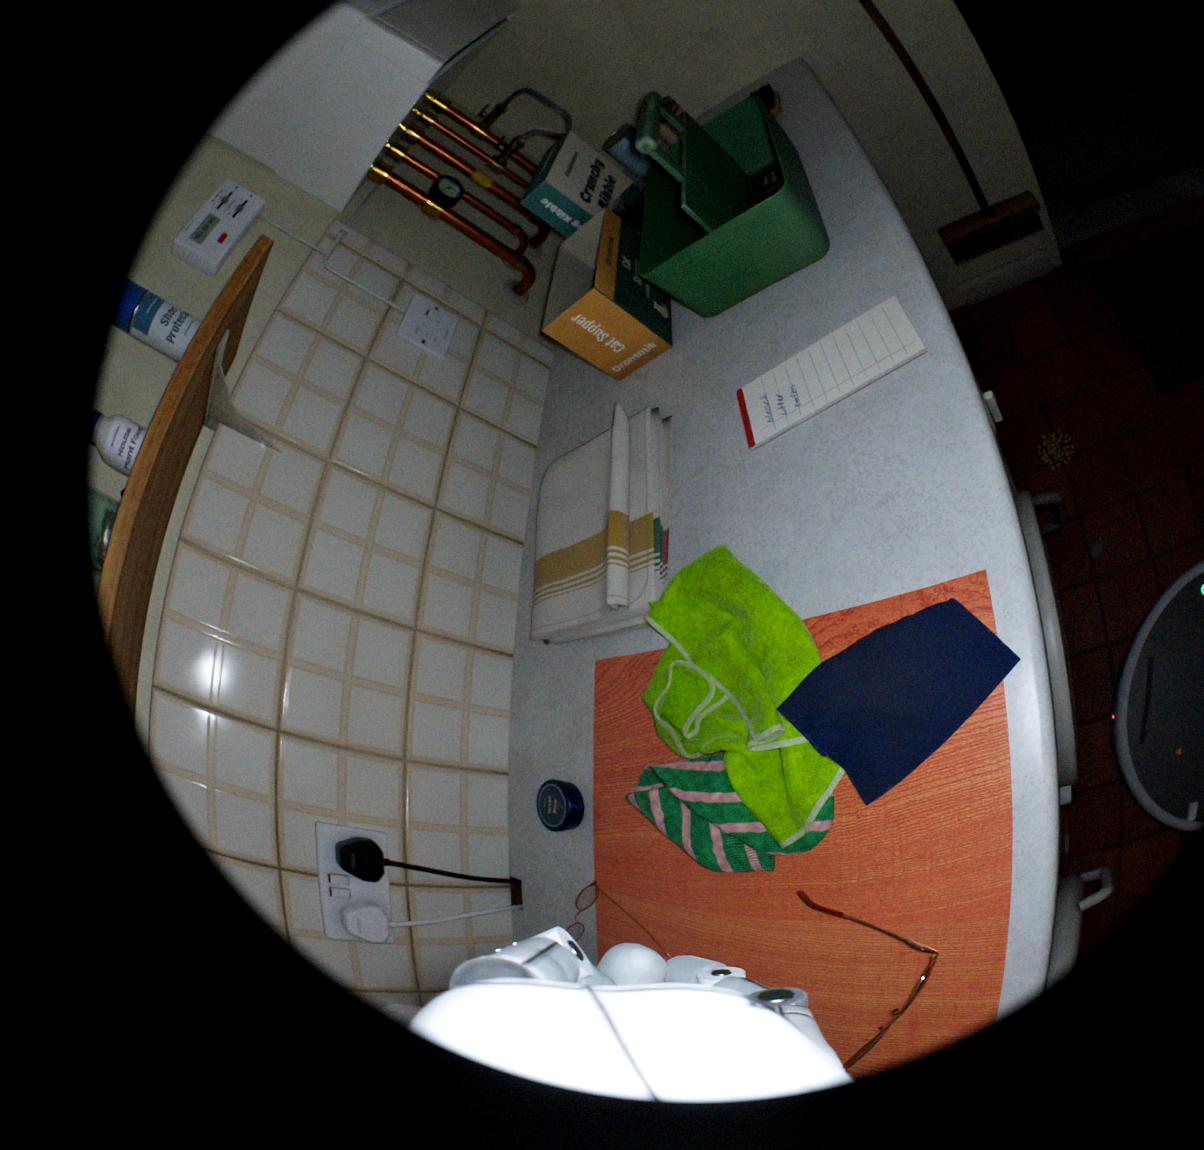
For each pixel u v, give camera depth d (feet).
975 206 3.715
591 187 2.425
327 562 1.650
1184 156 3.115
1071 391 3.765
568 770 1.741
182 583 1.140
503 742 1.986
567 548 1.965
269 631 1.379
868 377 1.529
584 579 1.845
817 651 1.300
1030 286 4.292
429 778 1.667
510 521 2.407
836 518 1.460
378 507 1.893
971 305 4.686
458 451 2.286
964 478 1.253
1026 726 0.935
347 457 1.833
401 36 1.304
